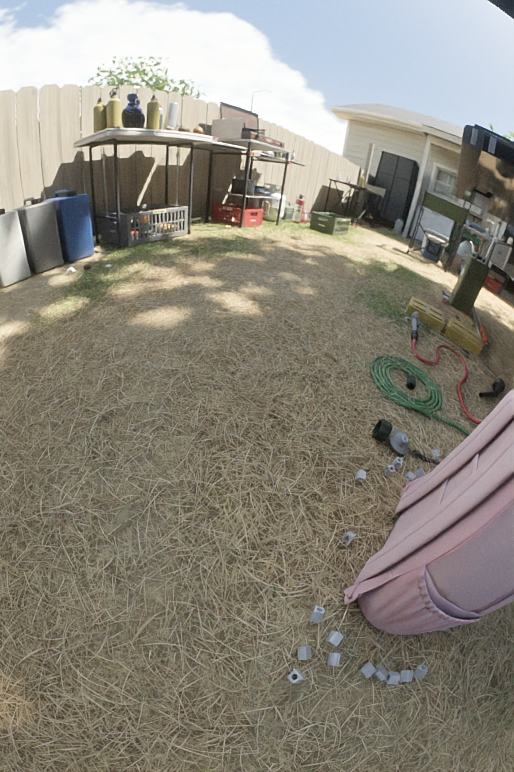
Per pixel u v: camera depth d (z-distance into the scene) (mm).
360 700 242
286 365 786
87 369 717
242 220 2096
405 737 170
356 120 4282
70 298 974
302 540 444
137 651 303
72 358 747
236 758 188
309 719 230
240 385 712
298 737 204
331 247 2004
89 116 1084
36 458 514
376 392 708
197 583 387
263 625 337
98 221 1682
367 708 229
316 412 661
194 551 415
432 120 3721
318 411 664
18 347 777
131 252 1483
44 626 301
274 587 375
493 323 1518
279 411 641
